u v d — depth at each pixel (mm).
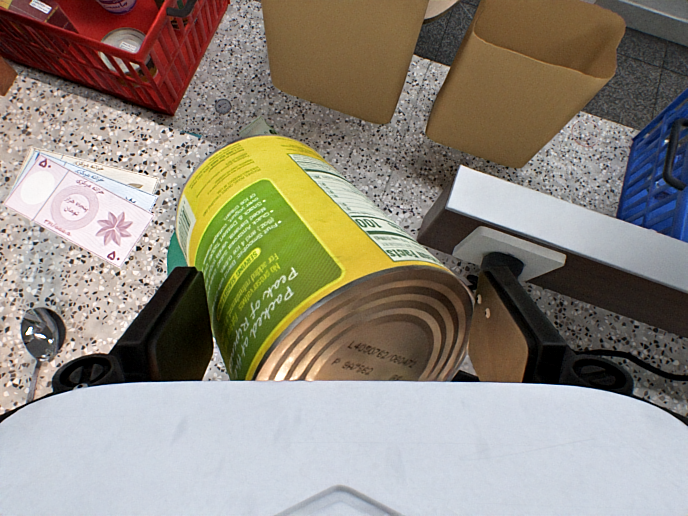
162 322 103
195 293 123
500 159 744
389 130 769
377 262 112
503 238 405
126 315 481
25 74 760
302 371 115
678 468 52
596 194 759
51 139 523
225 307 128
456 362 150
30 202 502
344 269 110
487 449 53
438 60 1621
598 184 764
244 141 176
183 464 51
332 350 116
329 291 106
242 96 770
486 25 636
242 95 771
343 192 147
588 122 791
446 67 803
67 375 90
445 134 733
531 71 549
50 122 528
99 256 491
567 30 600
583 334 500
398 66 617
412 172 753
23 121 526
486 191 392
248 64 785
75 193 506
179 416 58
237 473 50
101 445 54
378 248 117
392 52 592
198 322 125
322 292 106
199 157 527
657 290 409
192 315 120
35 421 58
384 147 761
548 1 569
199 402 61
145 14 793
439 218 425
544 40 628
